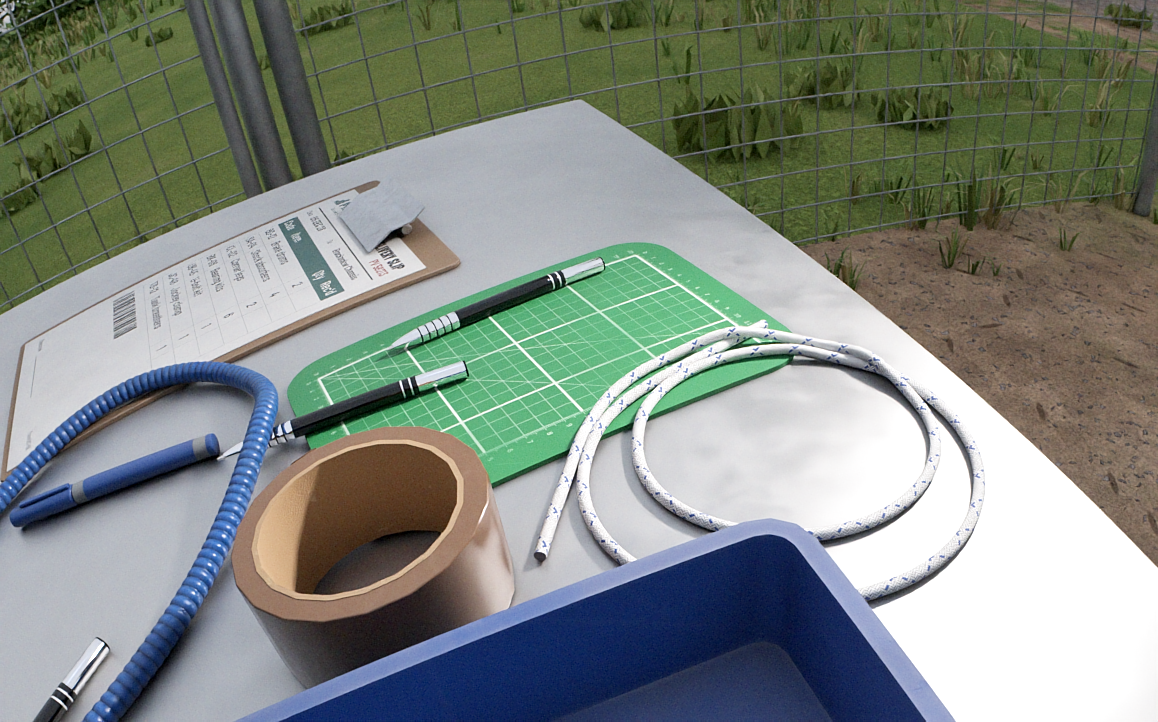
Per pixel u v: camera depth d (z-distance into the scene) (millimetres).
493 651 273
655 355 430
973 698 305
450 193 597
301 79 1296
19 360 533
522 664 282
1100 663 310
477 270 510
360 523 355
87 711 328
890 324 444
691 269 483
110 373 488
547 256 513
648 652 302
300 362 466
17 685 340
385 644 294
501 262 513
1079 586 332
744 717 302
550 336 449
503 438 399
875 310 453
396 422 414
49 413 471
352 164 673
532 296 471
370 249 533
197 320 513
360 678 262
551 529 358
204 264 571
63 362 513
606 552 355
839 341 435
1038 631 320
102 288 593
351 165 672
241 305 515
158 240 636
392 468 337
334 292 506
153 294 554
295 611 282
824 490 369
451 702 280
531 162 621
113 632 353
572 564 352
